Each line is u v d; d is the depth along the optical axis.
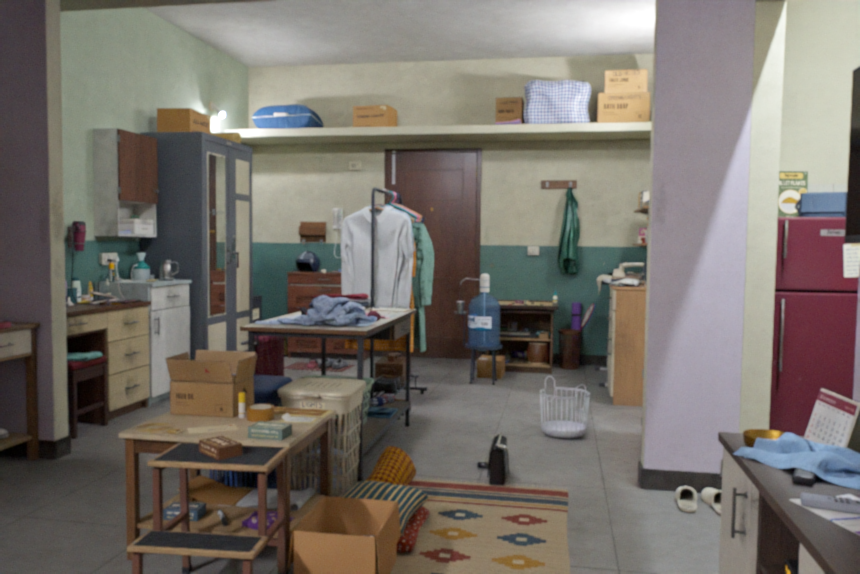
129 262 5.565
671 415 3.452
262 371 3.889
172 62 6.107
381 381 5.024
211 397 2.854
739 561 1.898
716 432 3.420
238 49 6.868
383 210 4.831
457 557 2.693
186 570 2.541
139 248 5.693
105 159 5.090
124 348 4.765
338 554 2.341
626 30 6.120
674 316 3.423
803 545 1.366
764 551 1.786
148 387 5.054
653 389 3.460
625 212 6.970
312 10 5.691
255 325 3.624
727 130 3.334
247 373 2.945
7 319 3.857
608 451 4.123
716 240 3.370
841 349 3.416
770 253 3.331
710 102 3.340
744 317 3.367
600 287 6.042
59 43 3.816
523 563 2.649
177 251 5.623
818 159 3.946
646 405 3.471
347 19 5.909
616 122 6.466
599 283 6.193
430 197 7.300
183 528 2.527
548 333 6.665
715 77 3.330
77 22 4.912
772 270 3.334
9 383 3.877
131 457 2.619
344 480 3.169
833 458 1.719
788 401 3.472
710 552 2.773
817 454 1.742
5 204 3.819
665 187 3.397
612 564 2.658
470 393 5.687
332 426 3.125
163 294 5.217
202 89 6.622
